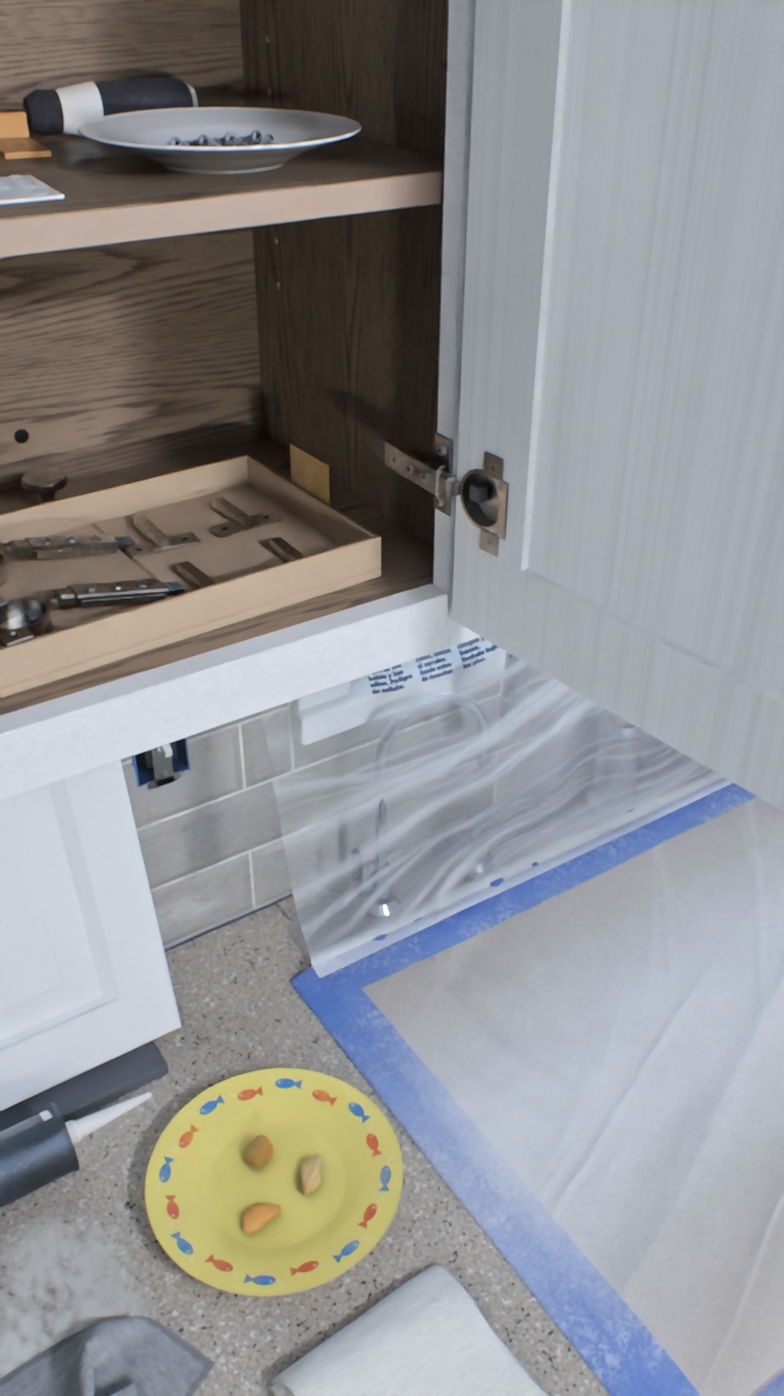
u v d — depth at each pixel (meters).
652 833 1.319
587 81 0.529
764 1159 0.975
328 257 0.800
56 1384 0.815
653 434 0.569
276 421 0.938
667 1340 0.843
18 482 0.867
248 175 0.611
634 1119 1.007
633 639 0.619
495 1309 0.868
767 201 0.482
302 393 0.888
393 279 0.743
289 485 0.815
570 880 1.255
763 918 1.208
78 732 0.632
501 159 0.578
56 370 0.845
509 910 1.214
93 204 0.545
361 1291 0.879
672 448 0.563
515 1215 0.926
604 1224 0.921
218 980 1.136
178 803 1.093
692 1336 0.846
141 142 0.632
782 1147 0.985
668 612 0.601
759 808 1.362
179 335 0.885
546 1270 0.890
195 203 0.560
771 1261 0.895
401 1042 1.068
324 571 0.730
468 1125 0.994
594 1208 0.933
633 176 0.528
